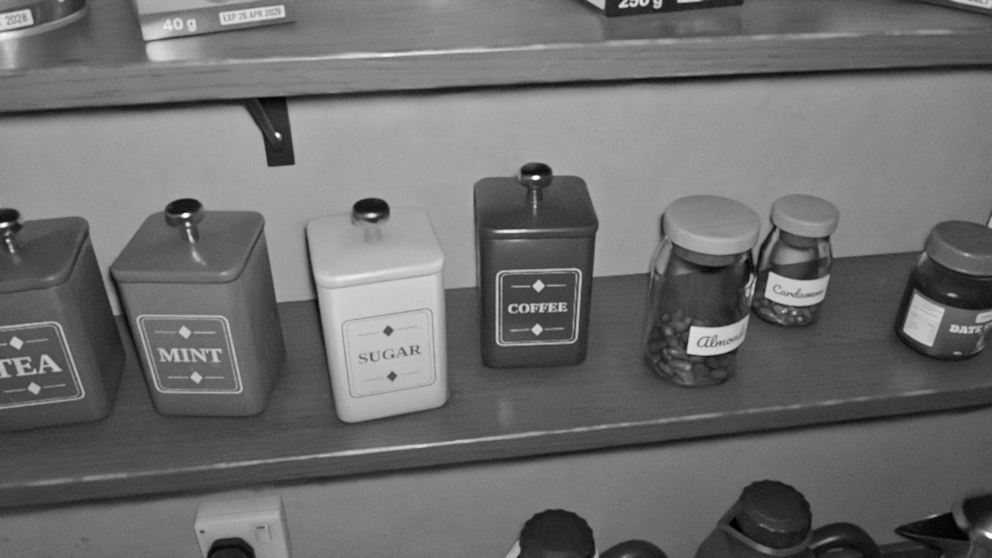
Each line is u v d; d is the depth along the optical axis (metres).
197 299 0.546
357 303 0.545
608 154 0.705
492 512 0.925
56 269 0.536
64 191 0.650
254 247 0.573
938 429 0.964
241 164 0.661
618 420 0.604
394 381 0.588
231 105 0.634
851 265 0.784
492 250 0.592
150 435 0.589
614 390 0.632
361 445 0.582
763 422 0.621
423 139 0.672
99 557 0.873
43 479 0.552
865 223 0.785
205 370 0.579
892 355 0.668
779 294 0.682
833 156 0.739
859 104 0.714
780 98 0.700
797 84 0.695
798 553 0.798
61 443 0.581
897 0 0.522
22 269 0.536
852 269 0.778
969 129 0.745
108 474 0.557
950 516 0.889
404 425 0.599
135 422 0.600
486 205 0.611
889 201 0.775
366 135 0.663
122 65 0.413
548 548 0.761
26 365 0.560
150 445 0.580
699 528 0.995
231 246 0.561
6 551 0.849
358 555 0.931
